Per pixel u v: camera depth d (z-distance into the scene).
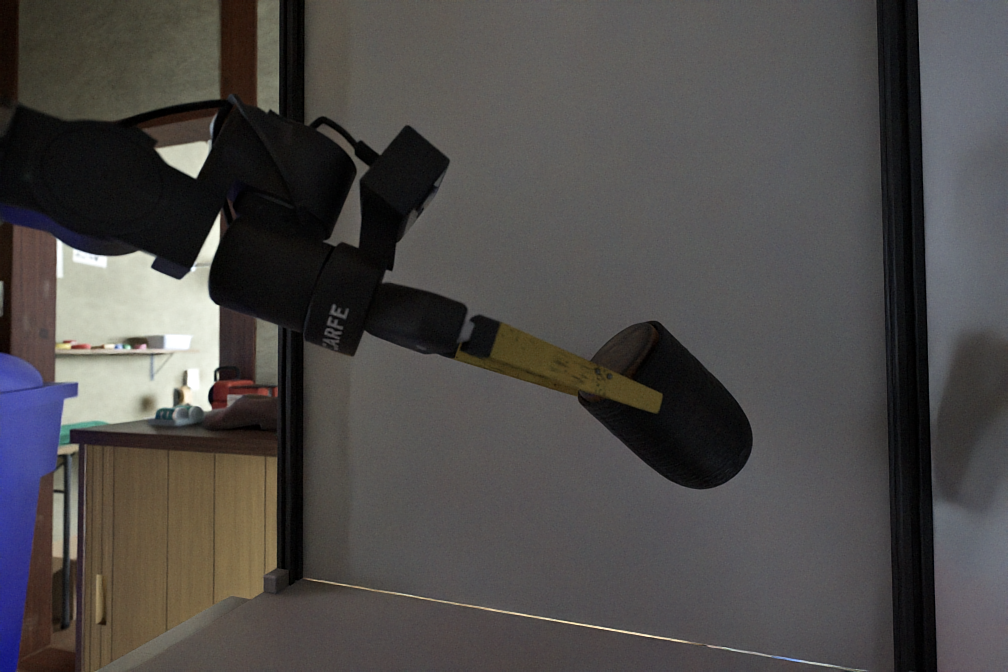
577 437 0.465
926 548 0.363
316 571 0.553
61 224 0.219
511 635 0.443
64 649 1.767
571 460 0.466
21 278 1.723
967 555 0.321
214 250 3.093
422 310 0.254
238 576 0.918
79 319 2.361
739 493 0.421
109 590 1.010
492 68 0.500
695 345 0.434
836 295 0.401
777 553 0.411
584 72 0.470
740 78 0.427
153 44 1.544
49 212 0.216
